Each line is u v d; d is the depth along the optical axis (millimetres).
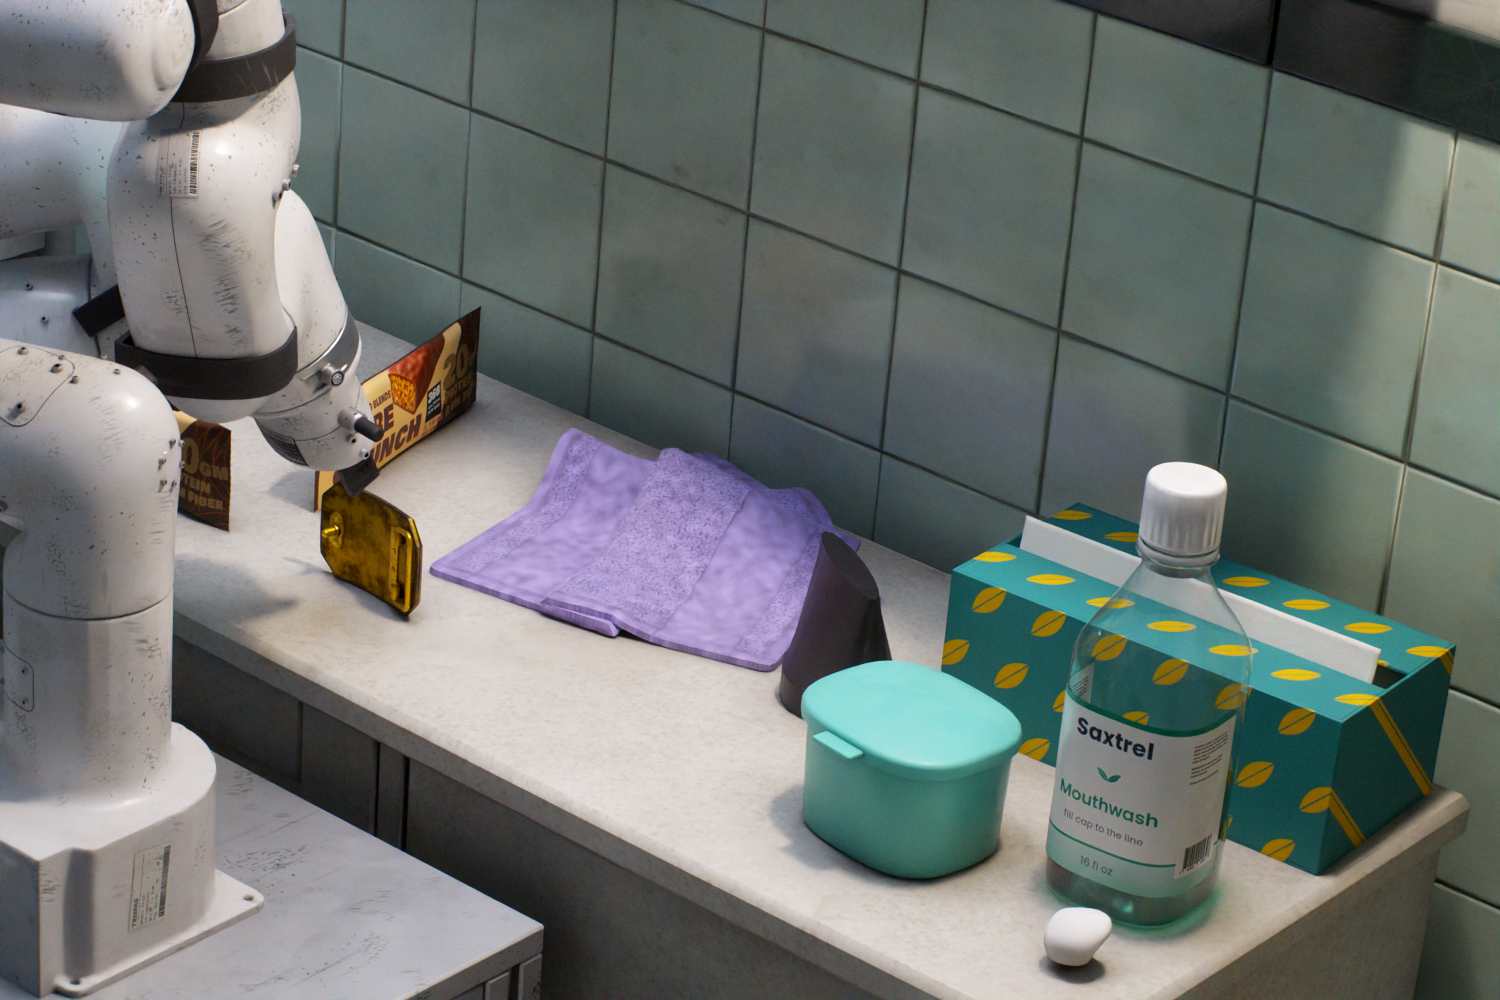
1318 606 1976
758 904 1842
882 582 2157
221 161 1805
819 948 1822
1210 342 2044
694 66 2229
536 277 2359
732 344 2269
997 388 2148
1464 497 1966
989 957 1806
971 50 2095
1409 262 1950
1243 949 1836
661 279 2292
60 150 1910
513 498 2218
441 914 1917
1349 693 1890
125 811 1833
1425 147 1924
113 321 1941
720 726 1991
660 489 2155
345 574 2104
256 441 2261
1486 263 1920
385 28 2386
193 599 2073
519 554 2143
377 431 1957
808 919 1827
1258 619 1935
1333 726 1865
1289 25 1954
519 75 2322
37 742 1825
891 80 2137
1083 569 1990
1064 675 1957
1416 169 1931
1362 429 1996
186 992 1834
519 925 1914
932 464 2194
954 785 1845
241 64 1796
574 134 2306
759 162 2217
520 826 1956
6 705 1838
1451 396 1955
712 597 2108
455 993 1877
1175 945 1828
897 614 2123
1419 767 1960
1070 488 2133
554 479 2204
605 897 1930
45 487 1769
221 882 1918
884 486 2222
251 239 1824
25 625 1804
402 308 2445
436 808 1995
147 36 1686
